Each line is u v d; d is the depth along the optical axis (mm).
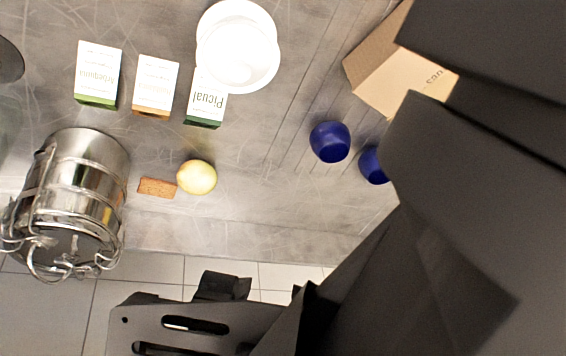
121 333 171
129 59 498
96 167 534
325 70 548
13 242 472
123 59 497
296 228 864
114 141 587
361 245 57
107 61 485
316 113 609
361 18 489
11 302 570
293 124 621
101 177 533
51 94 523
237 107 582
